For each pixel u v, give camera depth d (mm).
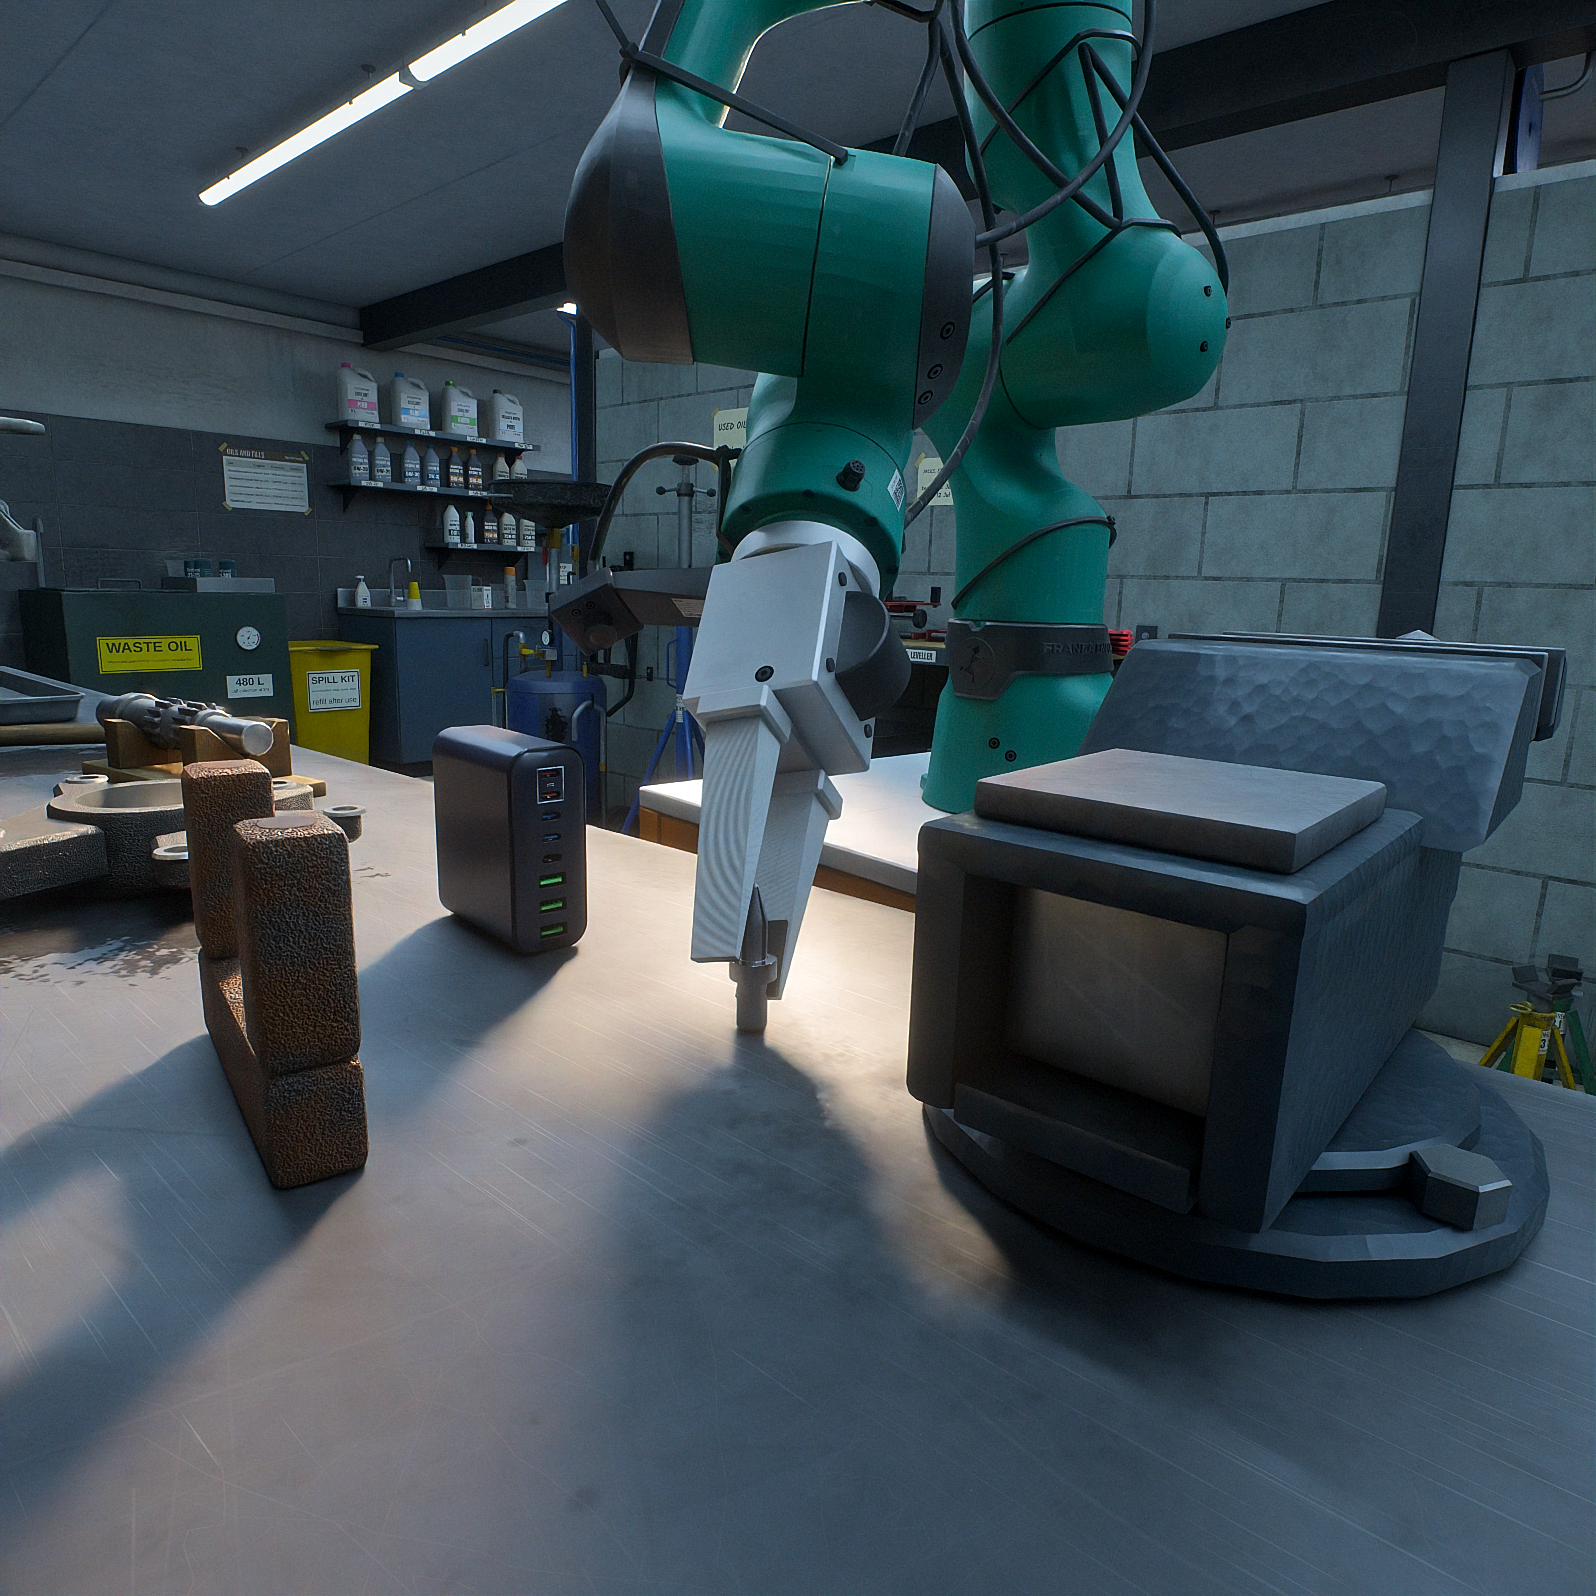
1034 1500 189
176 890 531
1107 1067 258
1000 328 604
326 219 4150
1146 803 240
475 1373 216
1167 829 234
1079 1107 252
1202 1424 208
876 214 420
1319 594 2645
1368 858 240
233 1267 247
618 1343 227
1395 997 292
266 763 779
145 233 4348
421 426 5696
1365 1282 241
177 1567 170
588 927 502
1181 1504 189
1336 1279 240
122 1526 177
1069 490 721
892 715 3591
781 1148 309
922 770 937
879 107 3068
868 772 919
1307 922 204
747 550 460
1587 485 2252
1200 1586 173
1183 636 402
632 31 2674
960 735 758
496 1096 335
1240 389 2702
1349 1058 254
